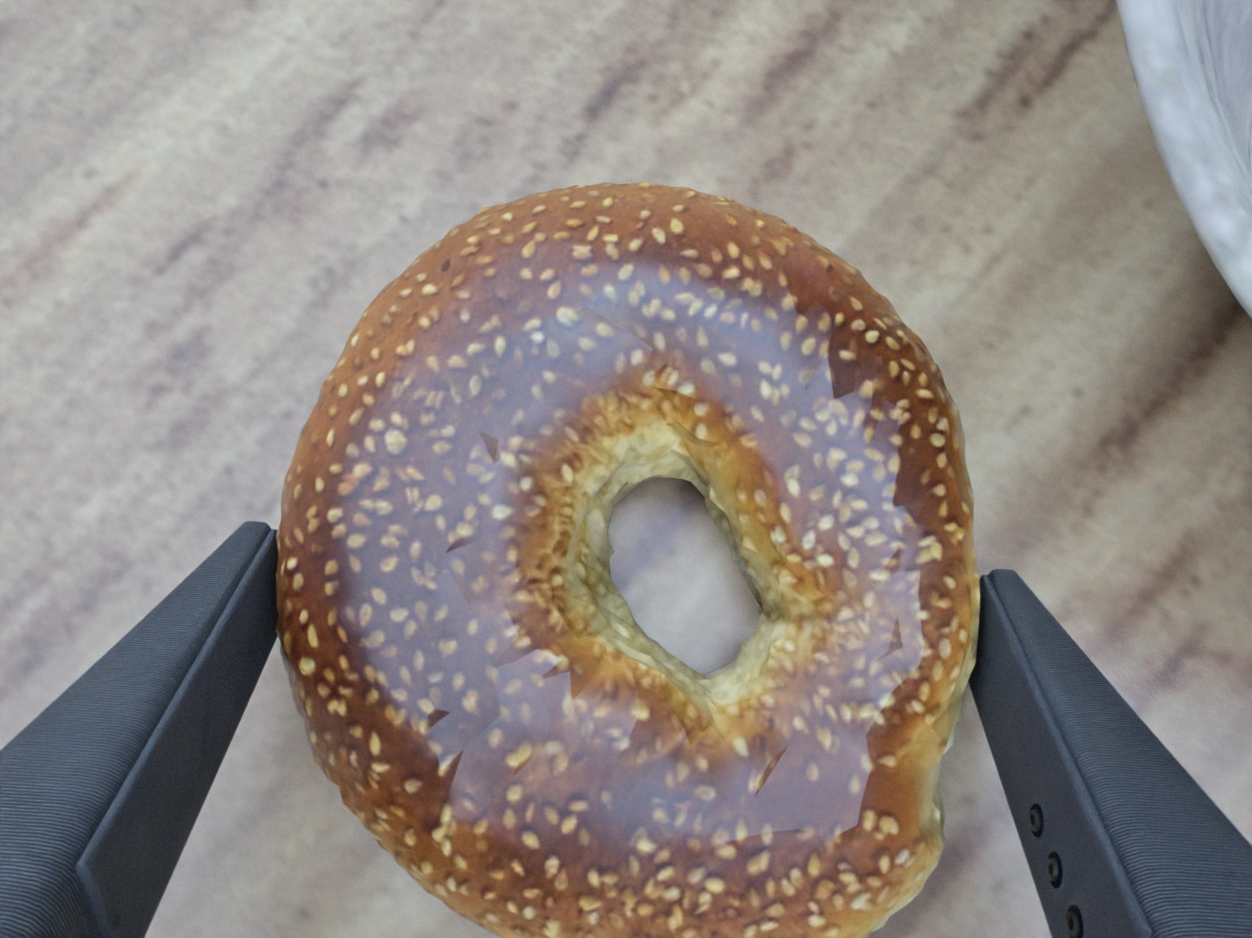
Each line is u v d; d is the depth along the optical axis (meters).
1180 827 0.106
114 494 0.161
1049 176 0.171
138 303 0.168
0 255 0.170
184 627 0.123
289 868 0.149
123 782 0.105
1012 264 0.168
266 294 0.168
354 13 0.179
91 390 0.164
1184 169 0.102
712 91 0.175
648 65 0.176
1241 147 0.137
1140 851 0.103
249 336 0.166
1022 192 0.171
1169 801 0.108
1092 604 0.156
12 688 0.155
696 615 0.156
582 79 0.176
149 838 0.108
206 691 0.120
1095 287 0.167
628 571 0.158
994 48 0.176
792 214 0.170
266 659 0.141
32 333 0.167
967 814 0.149
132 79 0.176
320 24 0.178
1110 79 0.175
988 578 0.143
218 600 0.128
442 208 0.171
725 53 0.177
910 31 0.177
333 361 0.165
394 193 0.171
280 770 0.152
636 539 0.159
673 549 0.158
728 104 0.174
